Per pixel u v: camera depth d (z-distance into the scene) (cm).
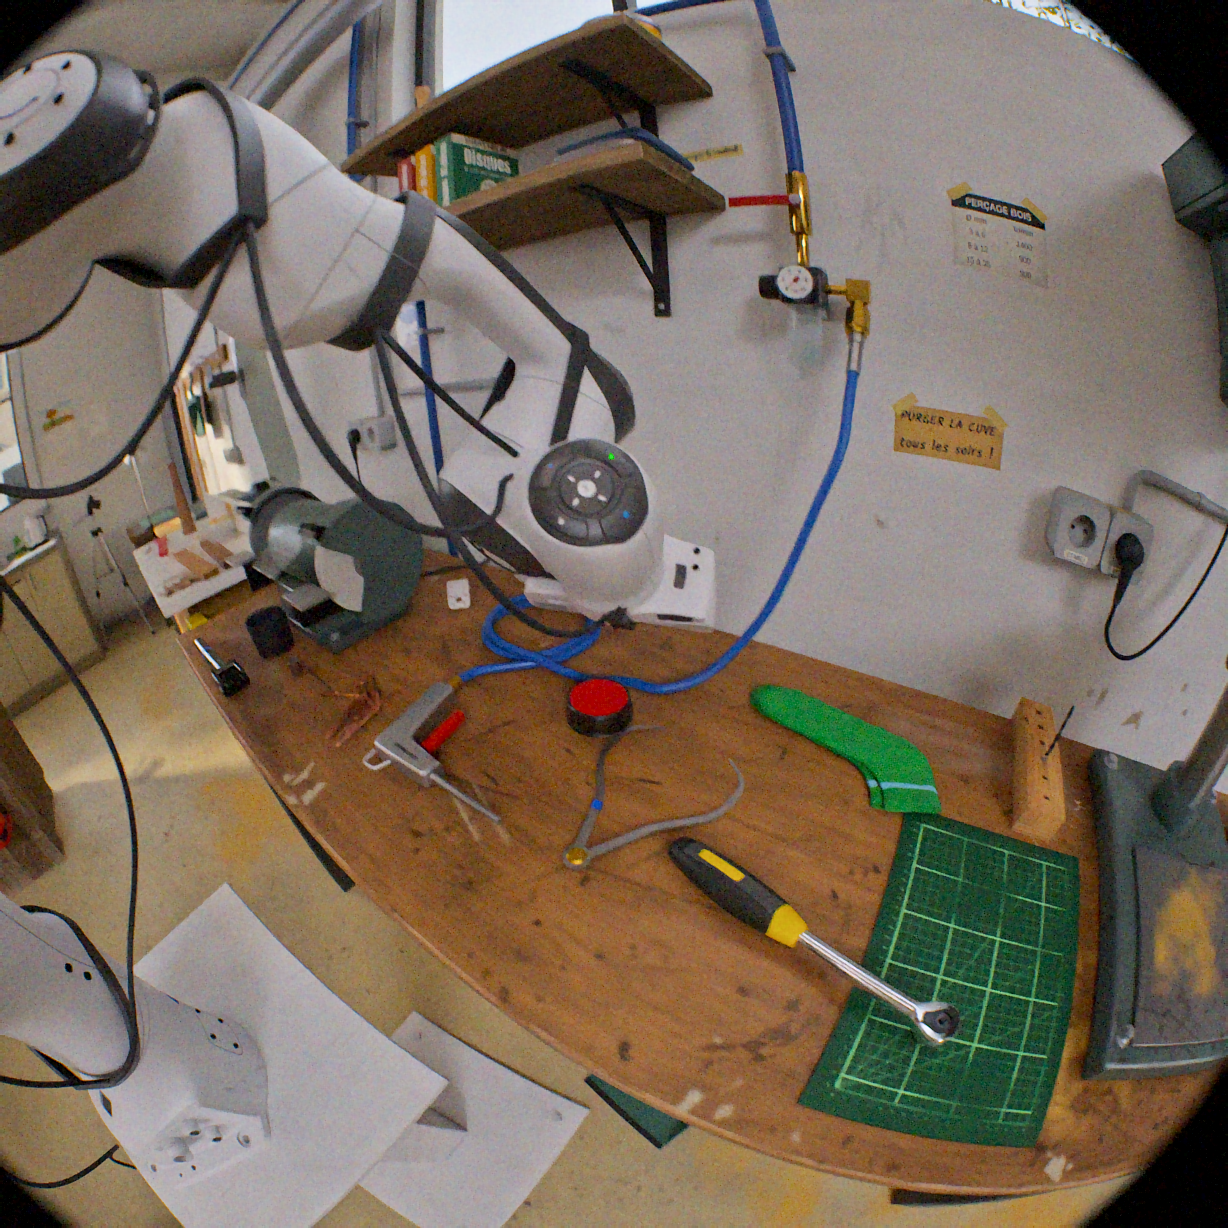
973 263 32.2
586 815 43.3
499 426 33.5
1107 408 28.7
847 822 38.9
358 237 18.0
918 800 37.2
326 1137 20.2
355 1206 40.5
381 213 18.5
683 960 30.2
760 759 47.3
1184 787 20.2
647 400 67.3
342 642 70.1
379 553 64.7
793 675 58.7
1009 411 38.1
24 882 86.6
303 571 66.2
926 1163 11.0
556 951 31.7
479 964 30.7
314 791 46.1
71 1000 11.0
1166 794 22.3
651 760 48.7
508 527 32.8
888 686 54.8
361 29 46.6
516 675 62.9
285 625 70.1
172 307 189.0
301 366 119.9
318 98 66.4
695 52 32.9
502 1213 44.2
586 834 40.8
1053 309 28.3
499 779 47.7
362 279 19.6
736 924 32.2
